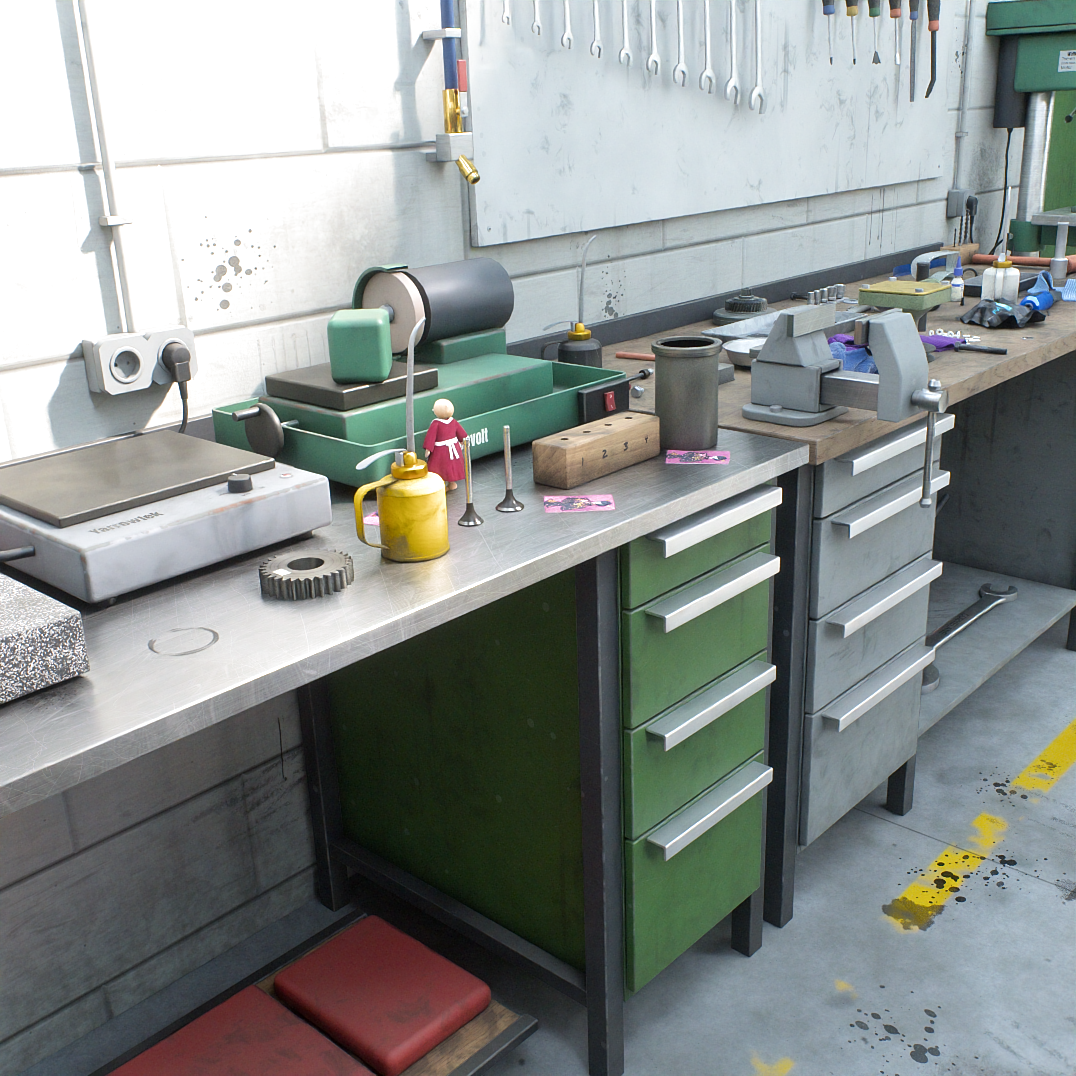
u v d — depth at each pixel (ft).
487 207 7.216
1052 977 6.533
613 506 5.015
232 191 6.009
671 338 5.851
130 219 5.557
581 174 7.764
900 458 6.744
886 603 6.735
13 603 3.671
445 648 6.056
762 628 5.987
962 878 7.379
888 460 6.638
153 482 4.580
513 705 5.818
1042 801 8.138
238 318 6.184
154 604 4.195
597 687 5.185
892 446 6.388
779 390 6.233
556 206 7.654
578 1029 6.299
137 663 3.746
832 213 10.273
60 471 4.773
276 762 6.976
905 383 5.779
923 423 6.736
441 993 5.925
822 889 7.329
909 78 10.636
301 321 6.477
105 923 6.340
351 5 6.300
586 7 7.487
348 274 6.642
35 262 5.359
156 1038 5.901
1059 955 6.696
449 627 5.988
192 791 6.578
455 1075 5.604
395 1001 5.884
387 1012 5.815
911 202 11.277
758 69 8.768
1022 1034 6.149
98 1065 6.185
